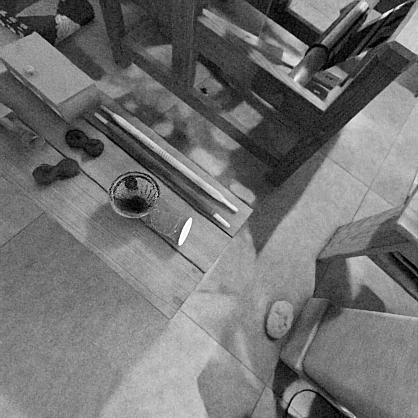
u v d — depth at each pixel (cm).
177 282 61.5
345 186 144.2
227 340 104.3
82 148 69.4
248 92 156.4
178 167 70.5
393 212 98.4
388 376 61.8
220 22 151.2
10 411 85.1
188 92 124.0
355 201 141.7
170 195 69.3
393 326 69.8
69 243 106.3
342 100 77.3
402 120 173.4
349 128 161.5
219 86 153.7
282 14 164.7
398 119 173.1
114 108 75.9
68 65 69.3
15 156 65.3
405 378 58.2
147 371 95.5
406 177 155.4
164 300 59.6
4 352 90.1
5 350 90.4
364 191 145.5
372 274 127.4
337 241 120.2
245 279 114.6
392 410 56.1
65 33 140.4
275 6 163.9
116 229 63.3
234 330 106.1
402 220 73.5
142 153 69.8
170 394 94.3
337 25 105.2
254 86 95.6
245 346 104.7
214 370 99.6
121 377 93.4
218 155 135.7
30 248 103.0
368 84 69.6
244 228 123.4
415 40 59.9
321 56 98.6
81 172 67.0
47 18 134.3
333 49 100.8
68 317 97.0
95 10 156.8
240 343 104.8
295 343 100.8
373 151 158.2
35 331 93.7
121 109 76.3
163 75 126.6
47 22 133.3
